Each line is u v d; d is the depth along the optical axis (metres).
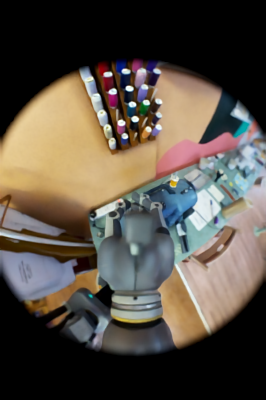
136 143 0.325
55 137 0.185
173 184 0.283
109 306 0.460
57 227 0.610
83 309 0.257
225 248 0.382
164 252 0.089
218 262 0.817
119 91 0.131
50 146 0.198
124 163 0.442
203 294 0.674
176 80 0.135
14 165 0.142
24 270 0.156
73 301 0.285
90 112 0.178
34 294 0.139
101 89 0.113
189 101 0.232
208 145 0.602
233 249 0.813
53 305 0.764
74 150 0.266
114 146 0.268
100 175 0.438
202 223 0.476
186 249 0.414
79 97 0.120
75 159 0.299
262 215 0.791
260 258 0.527
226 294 0.544
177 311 0.645
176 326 0.515
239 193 0.486
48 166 0.249
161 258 0.086
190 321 0.508
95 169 0.393
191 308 0.617
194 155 0.675
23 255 0.187
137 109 0.199
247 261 0.633
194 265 0.902
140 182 0.644
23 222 0.252
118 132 0.243
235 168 0.600
